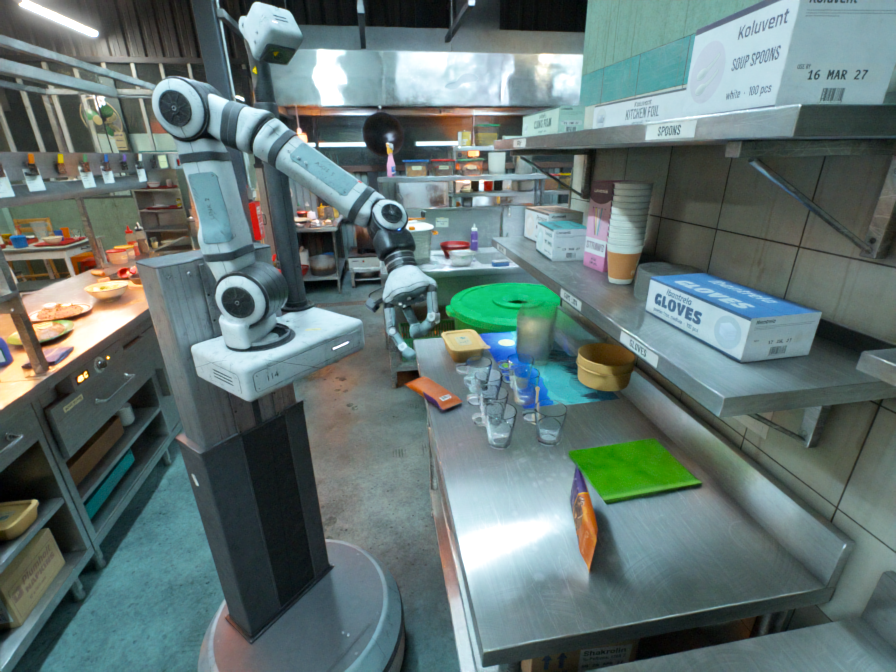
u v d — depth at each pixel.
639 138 0.681
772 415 0.843
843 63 0.516
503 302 2.174
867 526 0.686
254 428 1.125
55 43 4.951
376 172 5.945
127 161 2.029
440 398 1.264
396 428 2.684
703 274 0.830
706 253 0.981
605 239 1.100
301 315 1.112
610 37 1.298
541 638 0.658
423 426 2.699
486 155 8.427
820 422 0.732
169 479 2.286
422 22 5.451
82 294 2.302
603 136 0.786
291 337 0.974
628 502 0.911
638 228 0.958
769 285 0.828
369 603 1.364
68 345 1.672
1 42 1.378
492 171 6.275
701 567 0.767
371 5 5.322
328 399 3.014
